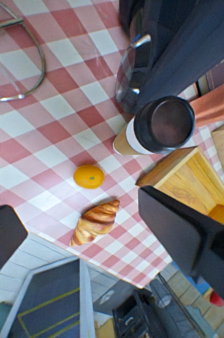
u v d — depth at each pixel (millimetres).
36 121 138
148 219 53
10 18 115
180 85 96
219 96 153
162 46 88
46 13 124
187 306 1299
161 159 221
